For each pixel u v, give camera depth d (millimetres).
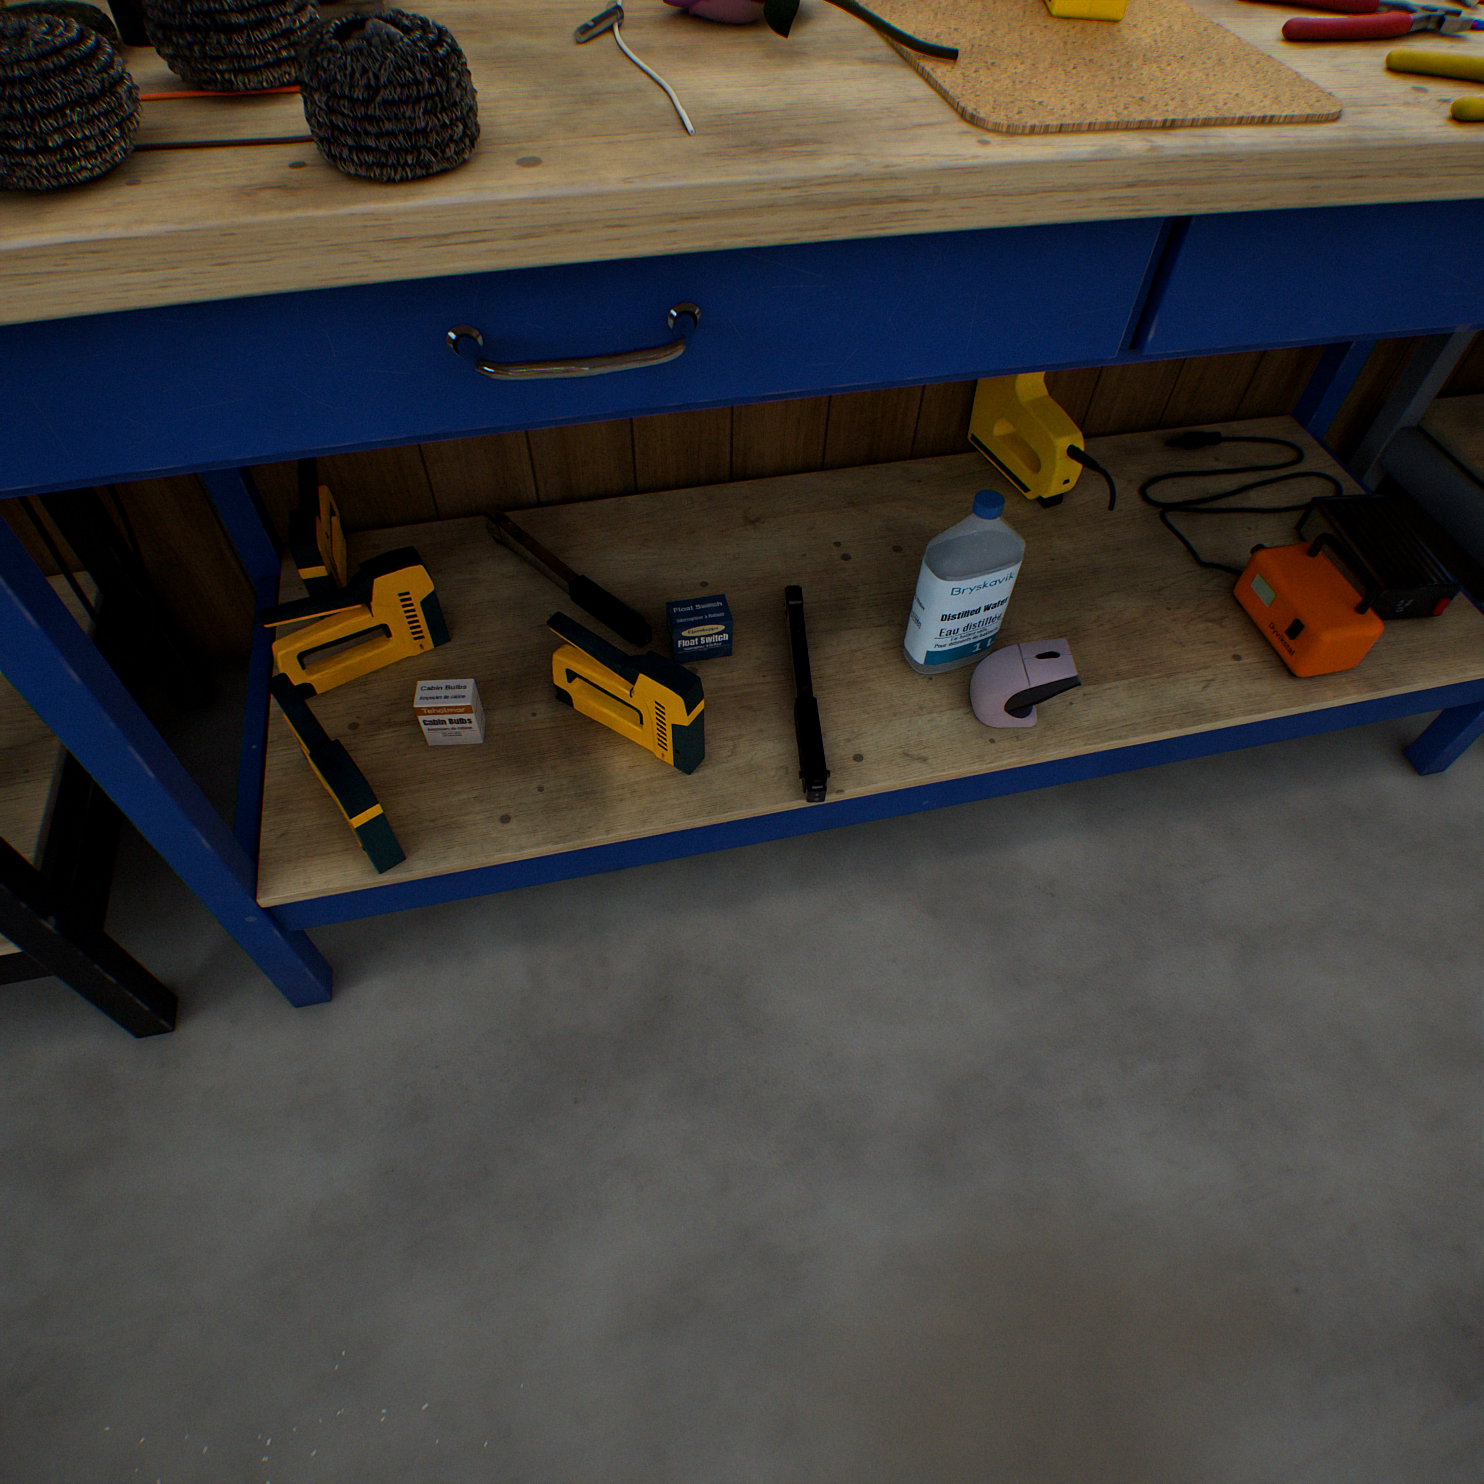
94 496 1124
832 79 536
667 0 588
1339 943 1208
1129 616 1207
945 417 1411
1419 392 1462
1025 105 509
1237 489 1363
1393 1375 919
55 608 652
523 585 1212
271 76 490
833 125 494
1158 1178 1031
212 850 856
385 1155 1025
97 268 419
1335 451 1662
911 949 1190
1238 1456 878
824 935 1199
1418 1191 1026
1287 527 1324
